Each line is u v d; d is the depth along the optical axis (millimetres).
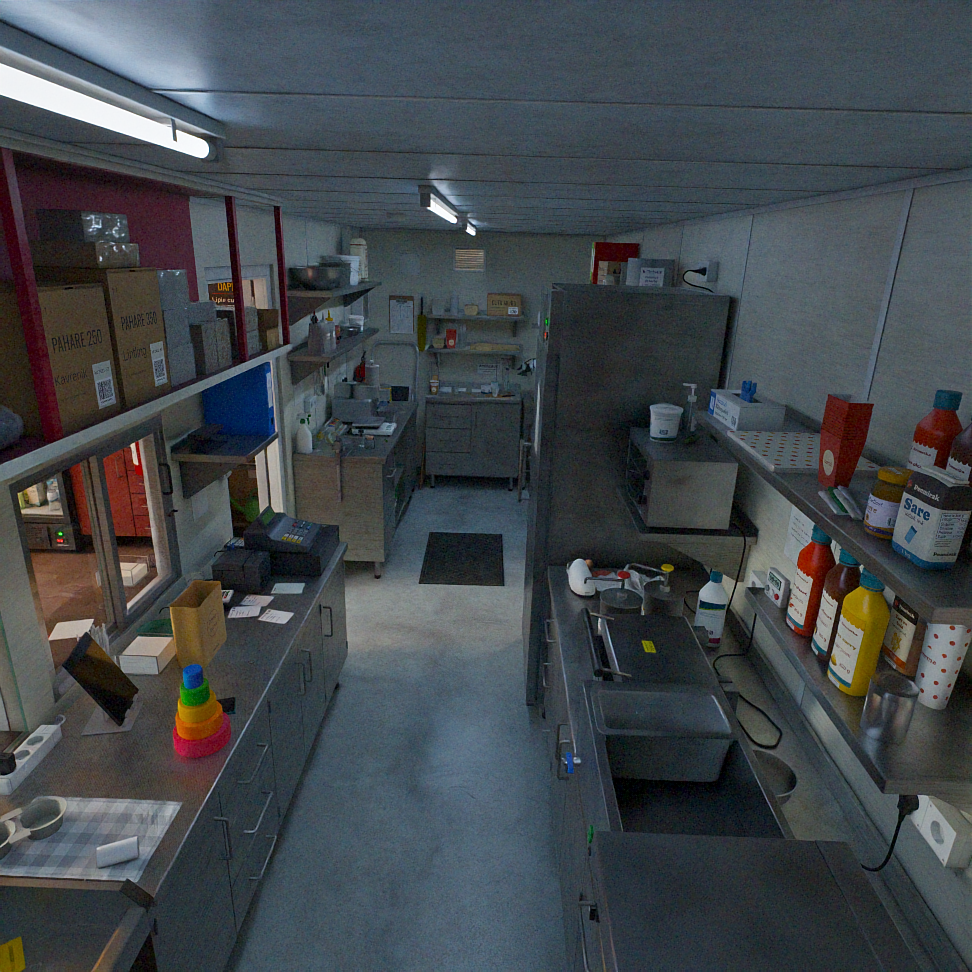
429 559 4853
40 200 1867
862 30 557
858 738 1110
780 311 2150
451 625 4015
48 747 1831
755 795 1387
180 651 2194
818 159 1252
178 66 740
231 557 2718
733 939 847
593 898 1397
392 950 2140
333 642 3102
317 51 667
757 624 2242
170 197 2588
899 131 969
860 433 1326
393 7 539
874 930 864
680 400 2673
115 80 782
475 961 2115
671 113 898
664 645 1968
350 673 3530
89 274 1593
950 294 1336
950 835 1219
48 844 1554
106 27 613
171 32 622
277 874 2387
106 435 2223
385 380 6386
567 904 2003
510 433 6088
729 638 2364
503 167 1515
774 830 1290
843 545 1171
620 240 5182
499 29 584
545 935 2203
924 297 1418
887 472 1123
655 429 2406
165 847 1557
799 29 560
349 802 2707
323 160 1494
